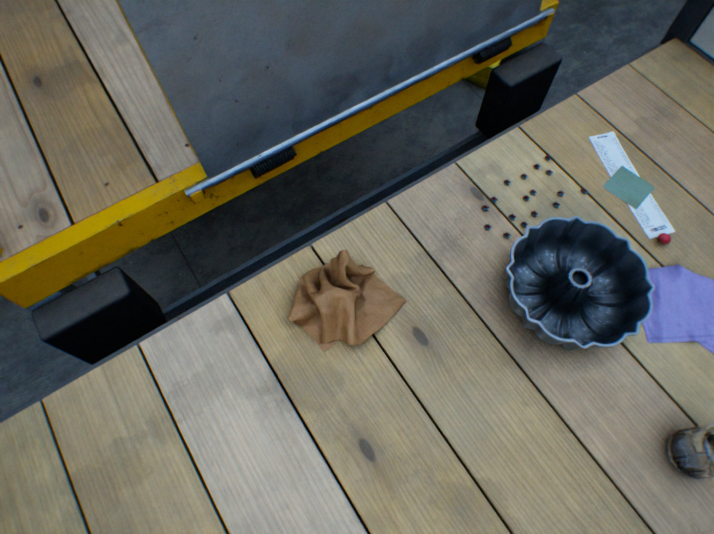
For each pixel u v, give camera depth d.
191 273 1.937
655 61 1.229
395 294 0.942
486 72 2.285
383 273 0.966
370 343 0.903
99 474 0.805
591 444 0.822
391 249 0.990
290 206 2.075
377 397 0.859
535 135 1.120
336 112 1.133
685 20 1.224
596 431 0.831
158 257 1.970
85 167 1.088
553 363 0.884
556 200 1.041
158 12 0.761
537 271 0.963
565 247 0.969
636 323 0.815
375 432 0.833
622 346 0.898
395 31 1.060
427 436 0.830
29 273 0.989
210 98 0.922
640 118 1.142
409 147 2.212
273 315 0.929
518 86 1.391
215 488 0.795
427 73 1.204
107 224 1.020
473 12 1.152
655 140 1.113
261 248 1.986
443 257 0.982
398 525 0.770
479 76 2.329
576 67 2.435
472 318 0.923
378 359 0.890
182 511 0.780
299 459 0.815
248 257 1.968
